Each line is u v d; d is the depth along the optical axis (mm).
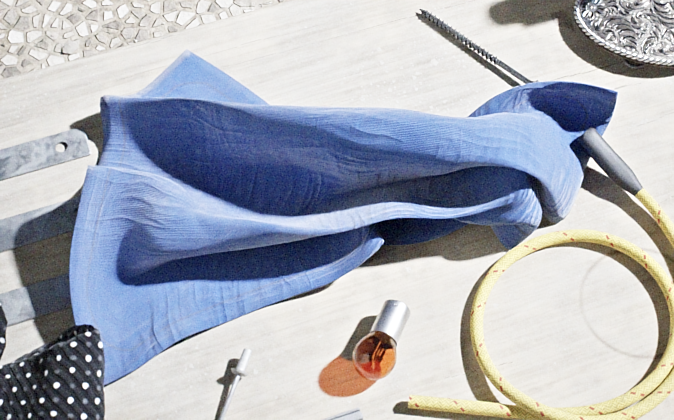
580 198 858
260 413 781
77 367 757
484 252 837
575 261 836
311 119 817
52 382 755
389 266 831
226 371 794
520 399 775
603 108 863
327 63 906
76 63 901
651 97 898
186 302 813
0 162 859
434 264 832
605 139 881
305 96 892
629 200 858
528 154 811
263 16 924
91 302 803
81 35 1974
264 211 842
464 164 804
